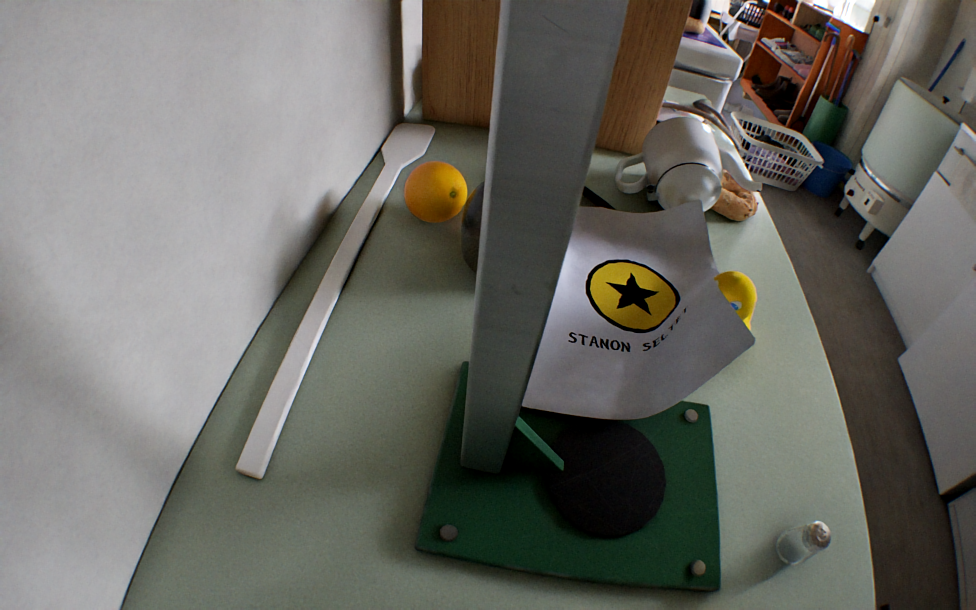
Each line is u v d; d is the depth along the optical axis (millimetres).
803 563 249
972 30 1129
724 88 840
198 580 225
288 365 333
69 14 121
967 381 928
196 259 267
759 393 350
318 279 406
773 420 332
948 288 1155
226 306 312
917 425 1151
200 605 214
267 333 360
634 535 262
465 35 525
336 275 401
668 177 466
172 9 183
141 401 230
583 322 390
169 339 252
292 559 245
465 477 285
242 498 267
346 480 285
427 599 238
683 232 464
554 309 396
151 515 241
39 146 132
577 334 381
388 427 314
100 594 184
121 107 174
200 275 275
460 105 605
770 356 378
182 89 214
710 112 755
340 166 466
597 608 237
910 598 750
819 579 239
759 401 344
